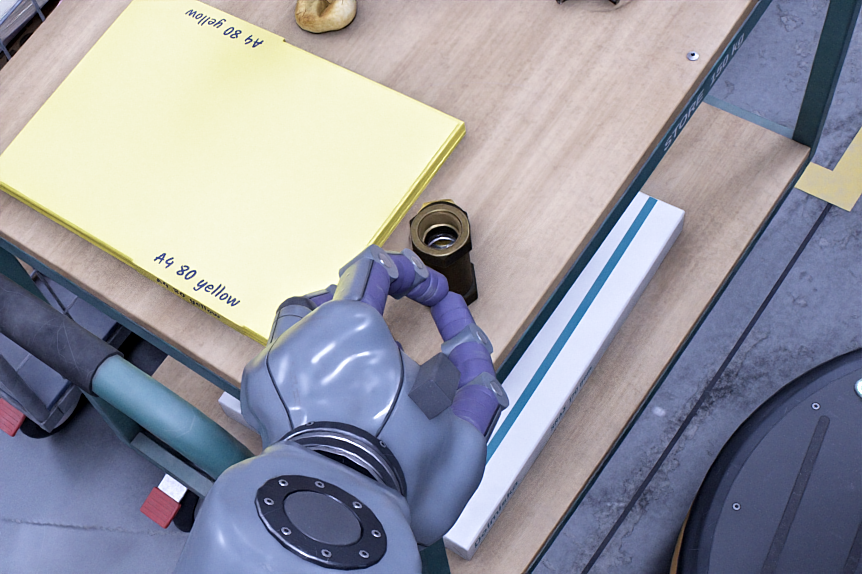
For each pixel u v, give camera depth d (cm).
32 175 95.2
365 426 50.3
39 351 68.6
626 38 86.1
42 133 96.7
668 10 86.0
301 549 40.4
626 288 130.9
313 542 40.9
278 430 52.2
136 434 148.1
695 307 131.6
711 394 150.2
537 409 128.2
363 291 56.7
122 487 169.6
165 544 164.1
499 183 84.3
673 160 139.8
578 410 130.9
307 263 84.5
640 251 132.1
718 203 135.9
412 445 50.6
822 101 128.3
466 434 53.8
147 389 65.1
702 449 147.7
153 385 65.3
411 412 51.0
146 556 164.2
